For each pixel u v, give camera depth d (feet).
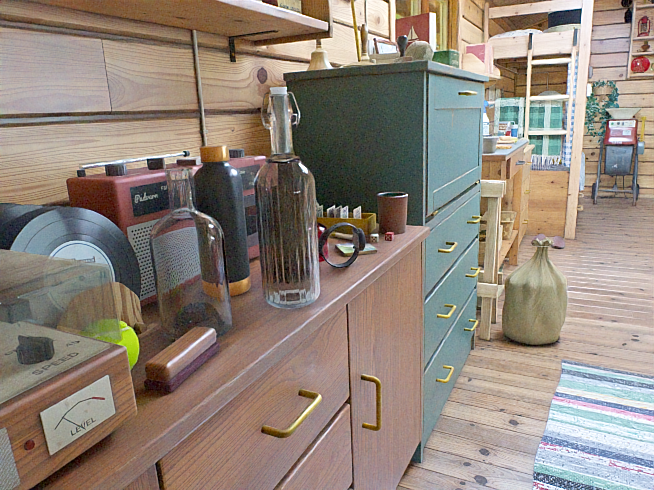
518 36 11.810
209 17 2.989
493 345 7.065
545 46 11.606
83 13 2.653
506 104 12.268
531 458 4.751
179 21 3.063
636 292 8.758
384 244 3.364
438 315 4.823
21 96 2.397
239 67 3.886
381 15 6.370
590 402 5.567
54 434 1.202
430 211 4.259
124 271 2.103
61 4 2.468
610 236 12.510
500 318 7.953
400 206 3.562
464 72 4.853
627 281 9.320
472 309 6.572
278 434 1.928
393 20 6.651
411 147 4.018
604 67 16.848
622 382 5.931
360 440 2.964
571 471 4.527
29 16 2.395
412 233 3.630
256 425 1.930
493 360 6.645
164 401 1.593
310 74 4.215
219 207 2.367
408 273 3.549
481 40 12.213
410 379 3.824
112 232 2.082
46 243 1.828
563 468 4.571
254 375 1.820
